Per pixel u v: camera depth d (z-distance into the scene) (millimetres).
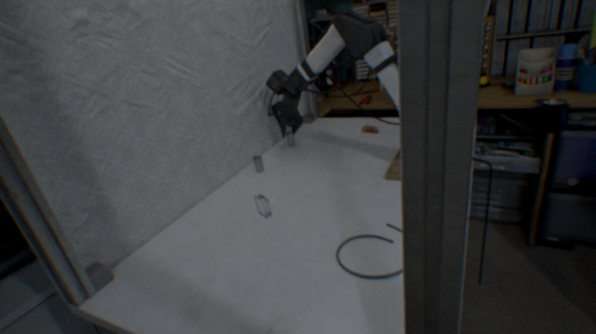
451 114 182
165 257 731
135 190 760
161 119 809
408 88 186
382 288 561
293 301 564
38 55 575
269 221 799
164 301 609
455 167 194
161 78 801
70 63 621
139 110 755
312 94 1445
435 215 223
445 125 187
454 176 197
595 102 1314
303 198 875
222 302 586
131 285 663
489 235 1834
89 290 643
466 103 177
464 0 157
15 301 745
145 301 617
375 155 1054
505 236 1808
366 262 623
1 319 700
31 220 549
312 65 971
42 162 592
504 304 1428
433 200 219
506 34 1813
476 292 1505
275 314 545
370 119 1389
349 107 1798
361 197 836
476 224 1935
